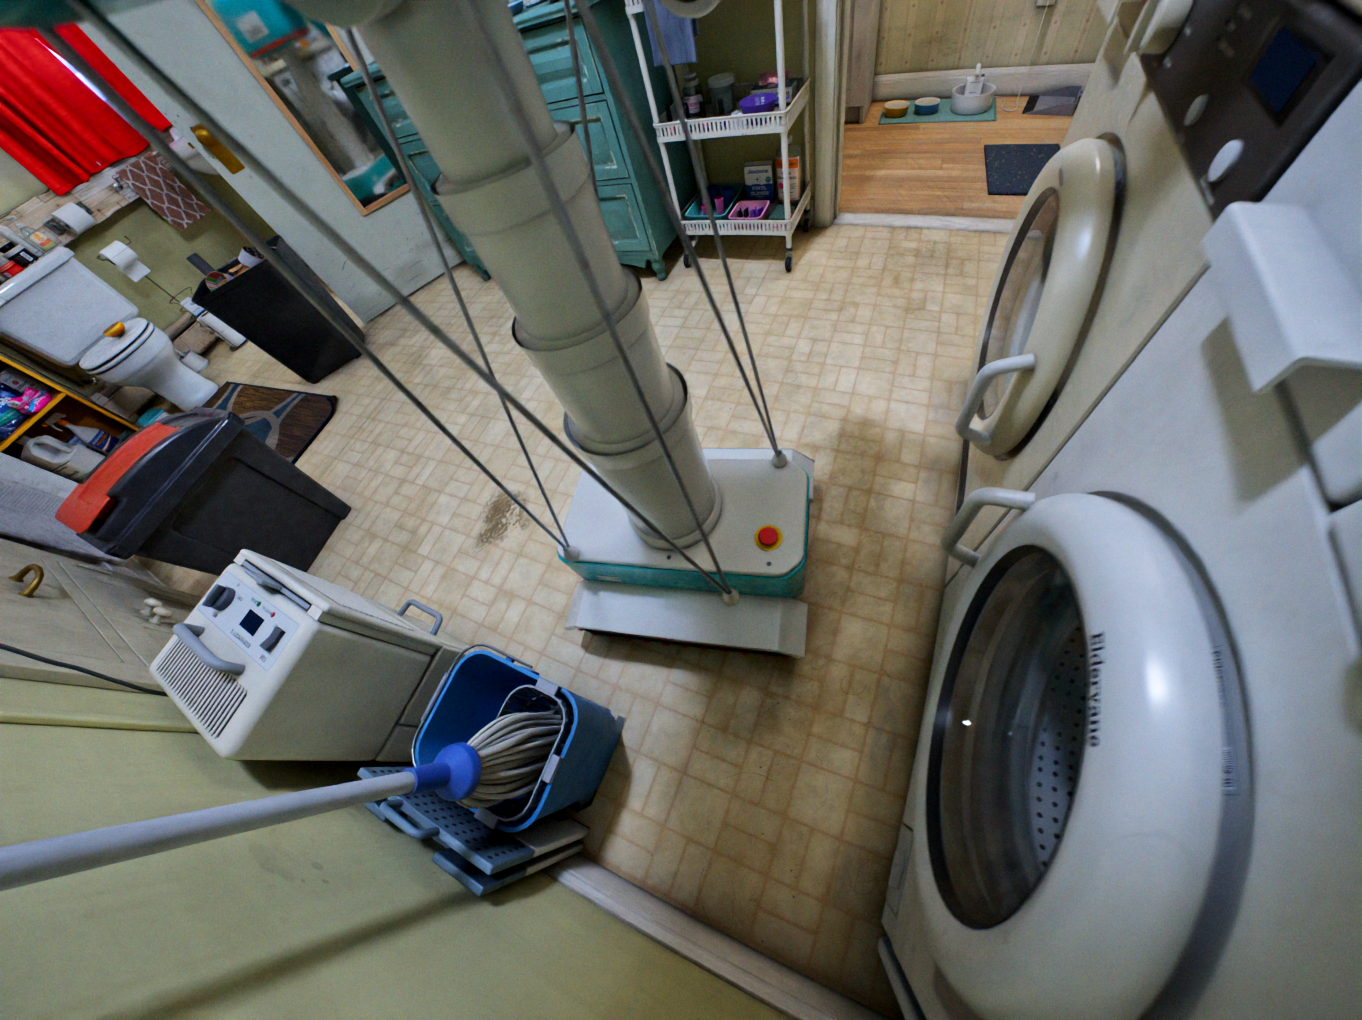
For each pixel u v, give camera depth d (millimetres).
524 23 977
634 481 586
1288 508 178
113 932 273
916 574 895
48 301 1648
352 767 713
